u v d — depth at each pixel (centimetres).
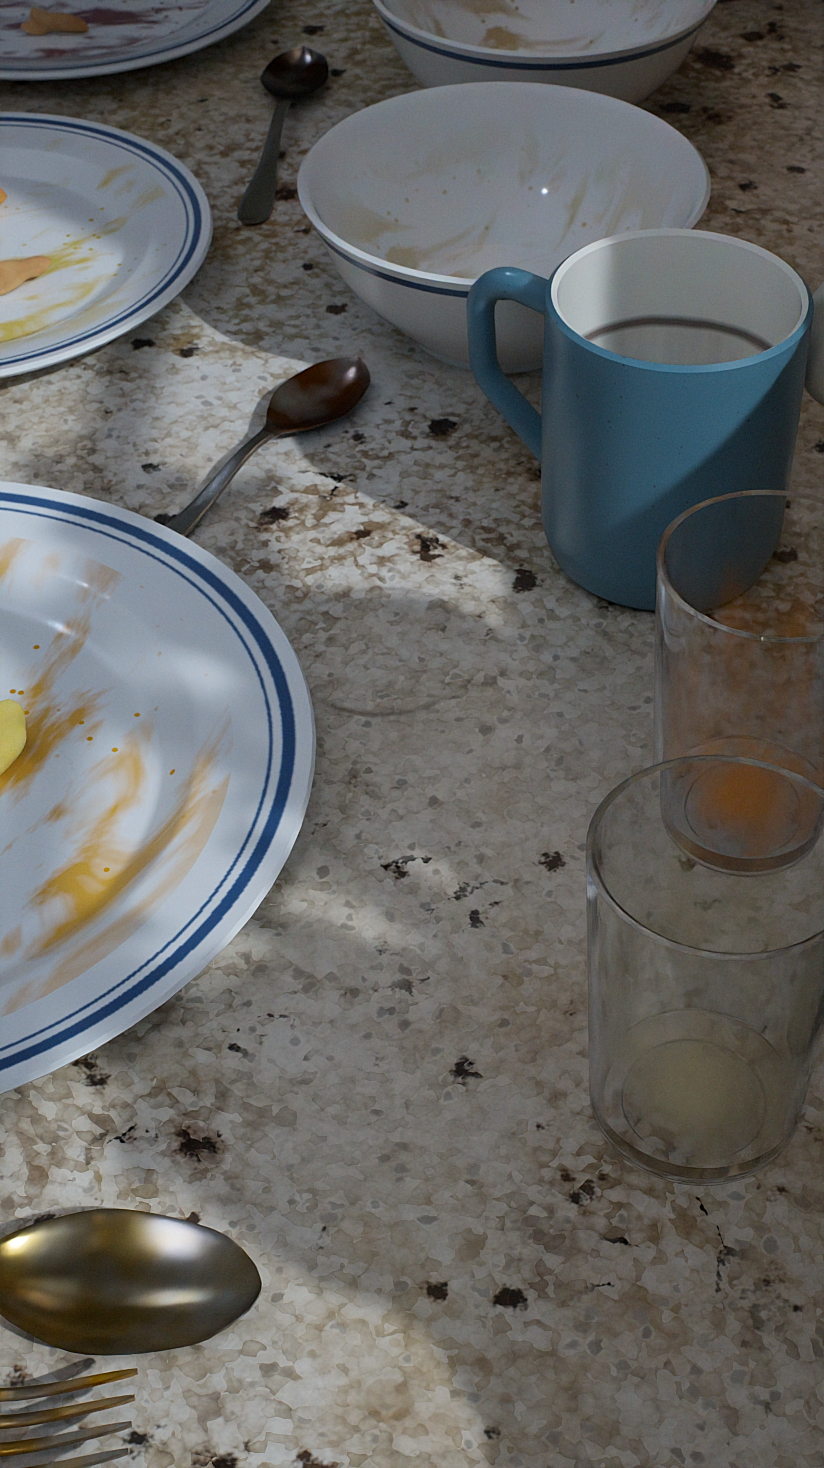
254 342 80.4
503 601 68.9
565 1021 56.1
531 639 67.5
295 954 58.0
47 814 60.9
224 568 66.9
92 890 58.7
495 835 61.1
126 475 74.3
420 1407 47.9
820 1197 51.9
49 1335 48.5
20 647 66.4
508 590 69.3
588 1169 52.6
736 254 66.5
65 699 64.5
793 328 65.2
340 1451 47.2
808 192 88.2
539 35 96.0
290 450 75.2
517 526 71.8
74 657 66.0
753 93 94.8
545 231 83.1
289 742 61.1
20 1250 50.3
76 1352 48.1
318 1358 48.9
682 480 63.7
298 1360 48.9
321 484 73.7
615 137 81.3
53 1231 50.6
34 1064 52.6
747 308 67.4
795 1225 51.3
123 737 63.3
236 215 87.5
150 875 57.9
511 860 60.4
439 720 64.8
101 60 94.6
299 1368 48.7
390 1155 53.0
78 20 98.4
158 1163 53.0
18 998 54.7
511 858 60.5
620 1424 47.5
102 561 67.8
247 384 78.3
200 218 83.8
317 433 75.9
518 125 82.7
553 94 82.0
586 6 95.6
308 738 61.1
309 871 60.2
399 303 74.1
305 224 86.8
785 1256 50.7
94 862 59.5
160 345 80.4
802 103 94.1
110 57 94.9
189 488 73.7
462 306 72.8
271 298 82.7
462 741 64.1
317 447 75.3
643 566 66.3
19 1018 54.1
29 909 58.2
